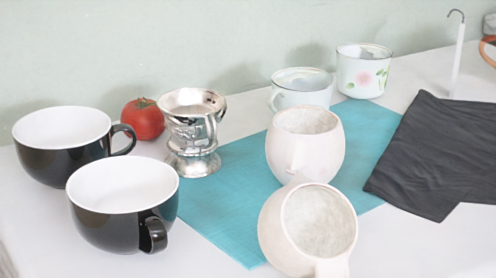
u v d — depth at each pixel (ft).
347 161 3.209
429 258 2.605
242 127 3.522
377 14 4.545
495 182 3.072
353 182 3.049
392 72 4.162
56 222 2.787
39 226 2.762
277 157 2.832
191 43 3.951
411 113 3.571
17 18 3.417
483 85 4.006
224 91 4.193
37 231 2.733
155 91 3.959
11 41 3.447
